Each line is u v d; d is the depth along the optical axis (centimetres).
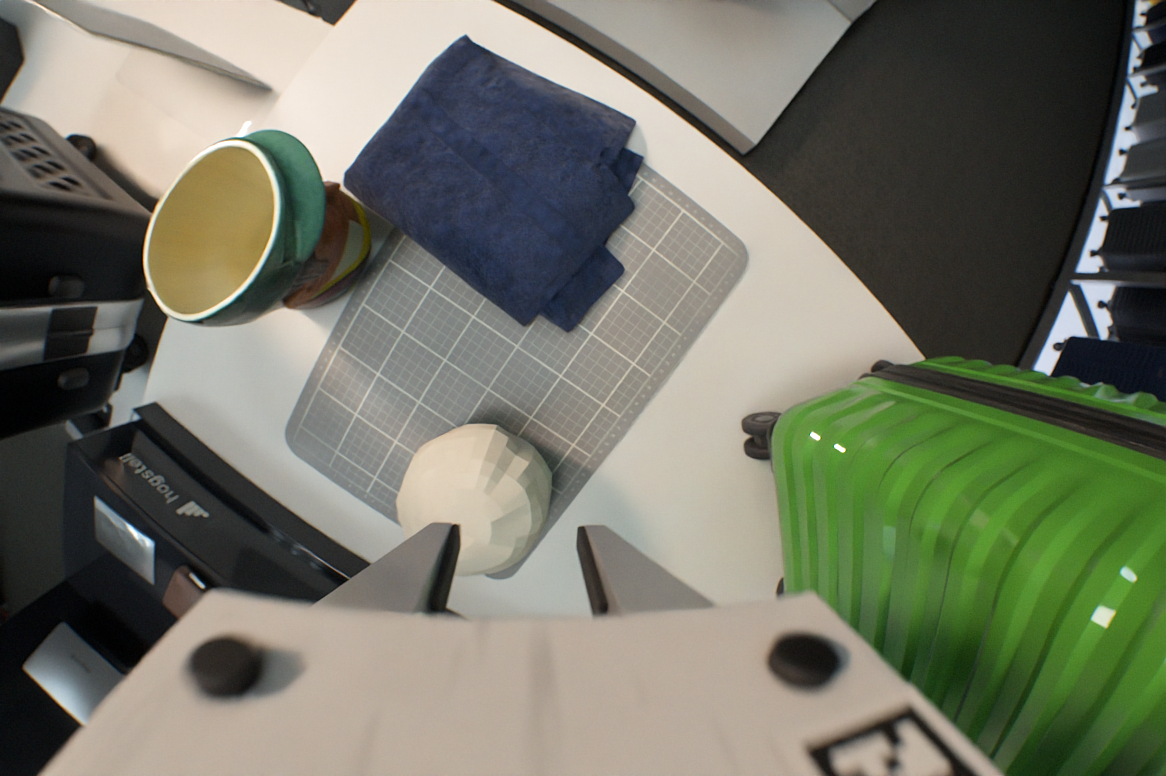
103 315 27.3
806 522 29.9
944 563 15.8
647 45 99.0
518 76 30.9
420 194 31.4
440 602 7.1
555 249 34.1
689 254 38.1
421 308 37.1
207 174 20.8
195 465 34.5
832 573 27.4
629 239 37.4
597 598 7.6
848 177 129.8
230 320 23.2
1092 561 8.7
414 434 39.8
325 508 41.0
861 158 128.2
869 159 128.5
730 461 43.7
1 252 13.6
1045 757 8.7
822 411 29.6
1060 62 117.3
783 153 126.3
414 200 31.4
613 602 7.0
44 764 12.1
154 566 26.9
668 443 42.6
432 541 8.6
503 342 38.6
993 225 138.3
